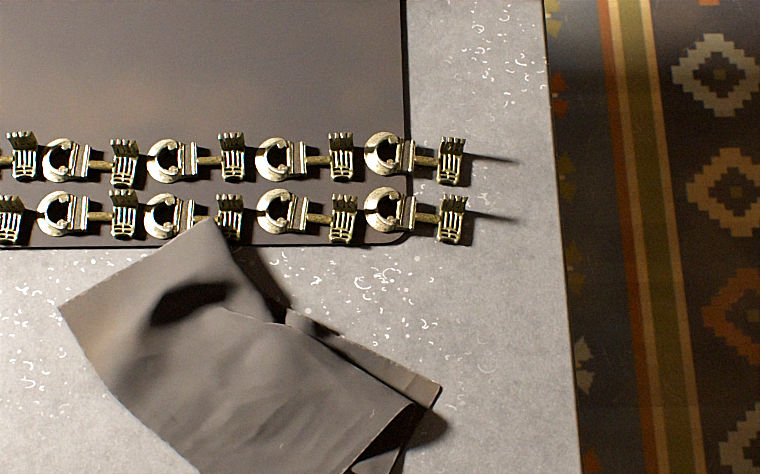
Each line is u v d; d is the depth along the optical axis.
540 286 0.957
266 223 0.962
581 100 1.899
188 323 0.931
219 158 0.977
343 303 0.947
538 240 0.971
